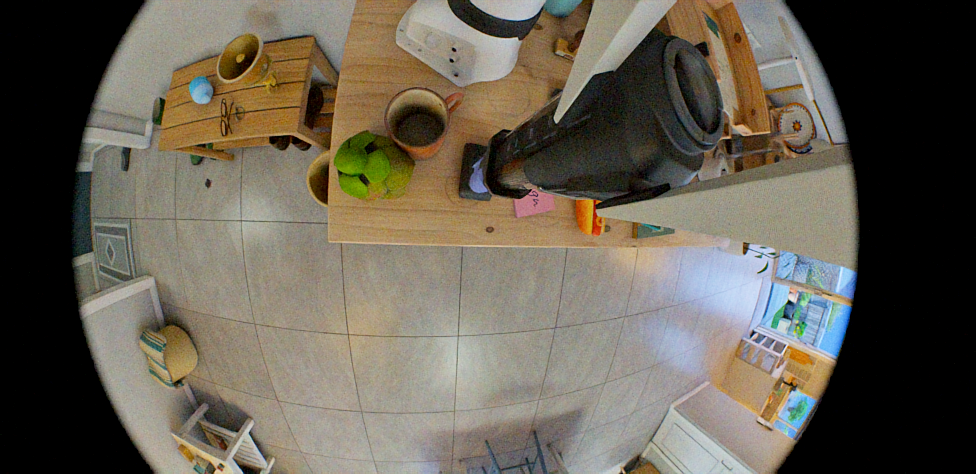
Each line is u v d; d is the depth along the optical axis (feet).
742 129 0.822
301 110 1.883
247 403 3.430
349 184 0.870
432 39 0.950
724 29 0.753
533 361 4.336
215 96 1.611
